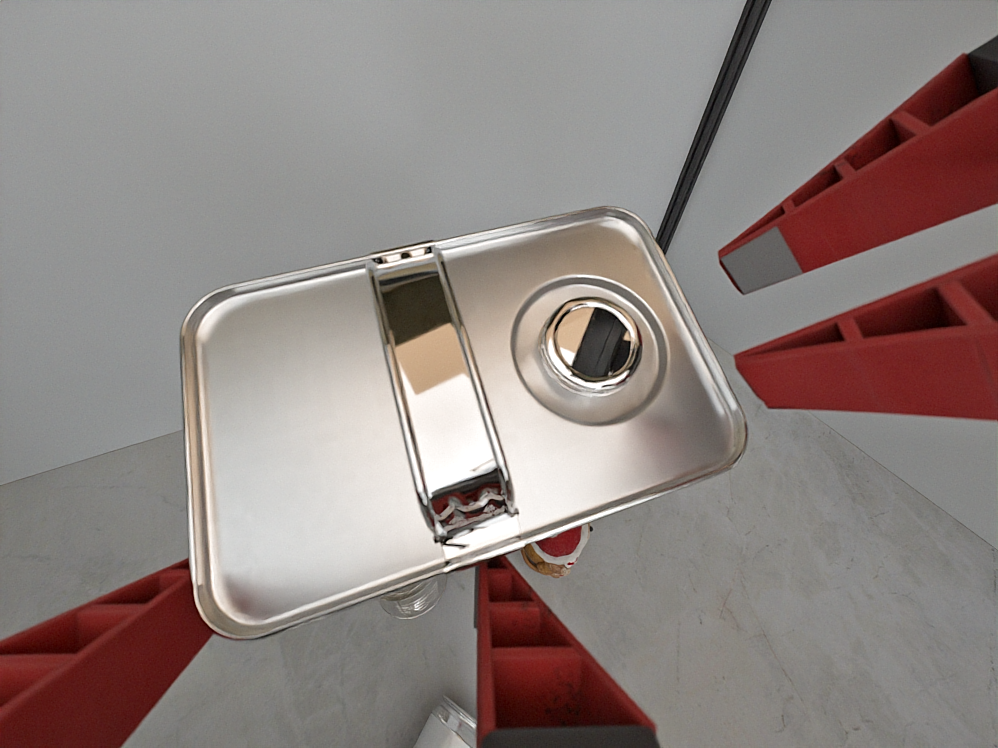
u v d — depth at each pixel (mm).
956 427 591
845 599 528
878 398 75
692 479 109
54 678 63
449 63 496
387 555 101
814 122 632
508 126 589
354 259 125
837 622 507
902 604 528
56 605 474
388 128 512
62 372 518
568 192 731
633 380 128
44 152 380
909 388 70
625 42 589
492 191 650
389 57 461
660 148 769
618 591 520
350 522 103
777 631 496
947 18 482
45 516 551
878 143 104
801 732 426
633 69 626
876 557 573
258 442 108
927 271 567
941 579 555
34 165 382
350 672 443
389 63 465
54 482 588
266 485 105
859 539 592
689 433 118
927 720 440
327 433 110
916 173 93
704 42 656
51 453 585
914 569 563
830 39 584
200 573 94
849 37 565
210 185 460
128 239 457
